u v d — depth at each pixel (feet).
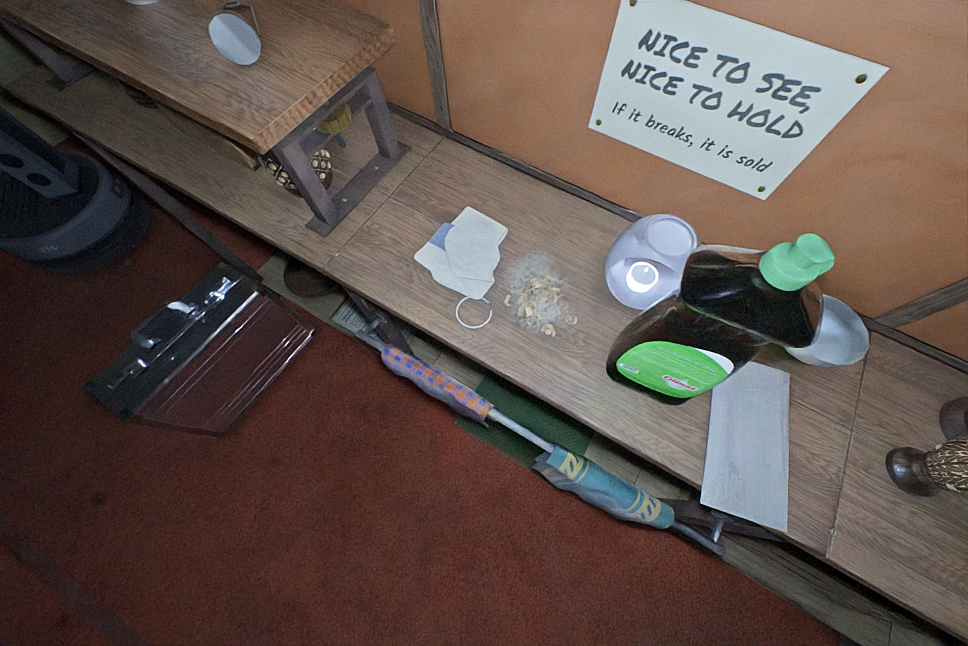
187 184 1.874
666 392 1.395
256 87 1.310
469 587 3.430
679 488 3.453
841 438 1.455
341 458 3.844
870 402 1.516
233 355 3.441
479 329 1.600
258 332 3.565
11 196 4.172
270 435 3.916
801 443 1.444
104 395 2.916
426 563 3.496
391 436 3.944
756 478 1.382
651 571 3.518
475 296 1.617
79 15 1.431
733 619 3.385
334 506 3.667
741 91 1.189
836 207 1.327
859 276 1.490
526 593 3.423
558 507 3.715
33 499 3.623
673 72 1.244
